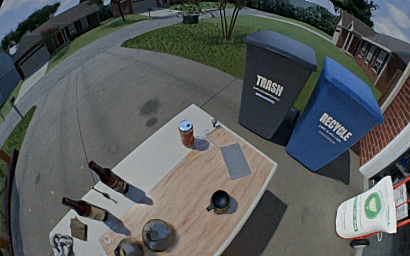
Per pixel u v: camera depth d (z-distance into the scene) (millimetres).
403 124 535
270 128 1405
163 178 535
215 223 436
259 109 1342
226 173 563
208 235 407
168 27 7584
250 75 1150
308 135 1097
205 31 5405
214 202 476
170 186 516
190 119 745
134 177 525
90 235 326
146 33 6732
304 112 1295
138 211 438
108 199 445
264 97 1196
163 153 610
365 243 490
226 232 415
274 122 1315
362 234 511
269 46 849
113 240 344
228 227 427
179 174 551
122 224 393
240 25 6762
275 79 1014
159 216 437
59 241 221
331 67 777
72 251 246
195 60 2907
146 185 509
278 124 1310
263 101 1244
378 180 1067
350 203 806
